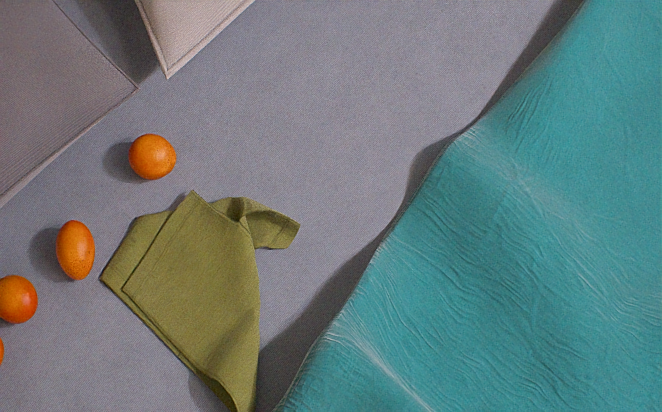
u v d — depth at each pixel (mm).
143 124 1284
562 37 1259
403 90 1293
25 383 1189
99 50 1247
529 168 1236
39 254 1235
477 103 1285
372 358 1123
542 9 1320
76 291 1221
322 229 1240
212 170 1266
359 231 1238
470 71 1299
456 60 1303
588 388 1158
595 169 1250
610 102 1272
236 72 1305
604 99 1271
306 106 1290
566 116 1251
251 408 1158
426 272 1210
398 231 1228
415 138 1273
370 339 1157
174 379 1189
